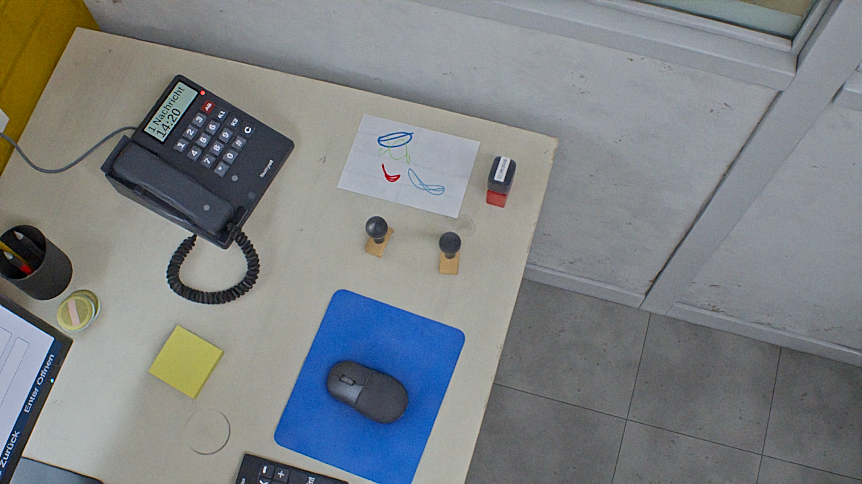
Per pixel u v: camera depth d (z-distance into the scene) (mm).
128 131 1326
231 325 1210
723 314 1872
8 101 1280
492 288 1216
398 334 1193
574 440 1863
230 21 1339
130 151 1201
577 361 1924
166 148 1245
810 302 1679
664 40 1053
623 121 1282
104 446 1154
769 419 1861
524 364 1926
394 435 1144
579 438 1864
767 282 1653
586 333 1946
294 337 1201
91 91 1355
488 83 1296
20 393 1009
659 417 1873
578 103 1274
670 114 1227
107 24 1459
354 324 1200
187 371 1178
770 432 1851
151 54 1375
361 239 1249
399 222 1256
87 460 1147
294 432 1150
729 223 1451
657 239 1623
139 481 1136
